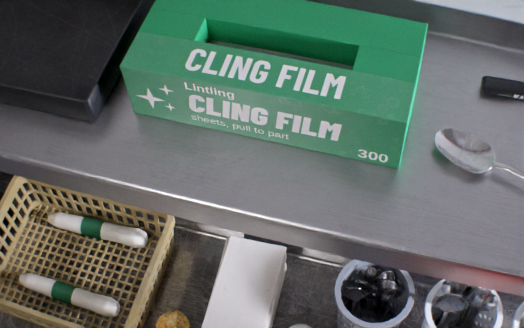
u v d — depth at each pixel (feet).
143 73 2.094
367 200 2.064
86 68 2.399
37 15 2.567
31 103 2.285
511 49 2.347
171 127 2.249
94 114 2.253
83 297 3.667
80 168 2.185
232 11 2.194
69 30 2.508
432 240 1.979
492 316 3.209
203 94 2.095
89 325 3.687
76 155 2.213
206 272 3.840
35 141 2.254
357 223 2.025
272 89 2.013
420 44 2.078
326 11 2.172
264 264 3.559
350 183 2.098
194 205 2.108
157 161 2.182
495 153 2.125
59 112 2.278
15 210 3.934
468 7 2.278
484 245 1.958
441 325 3.282
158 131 2.244
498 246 1.953
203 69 2.070
